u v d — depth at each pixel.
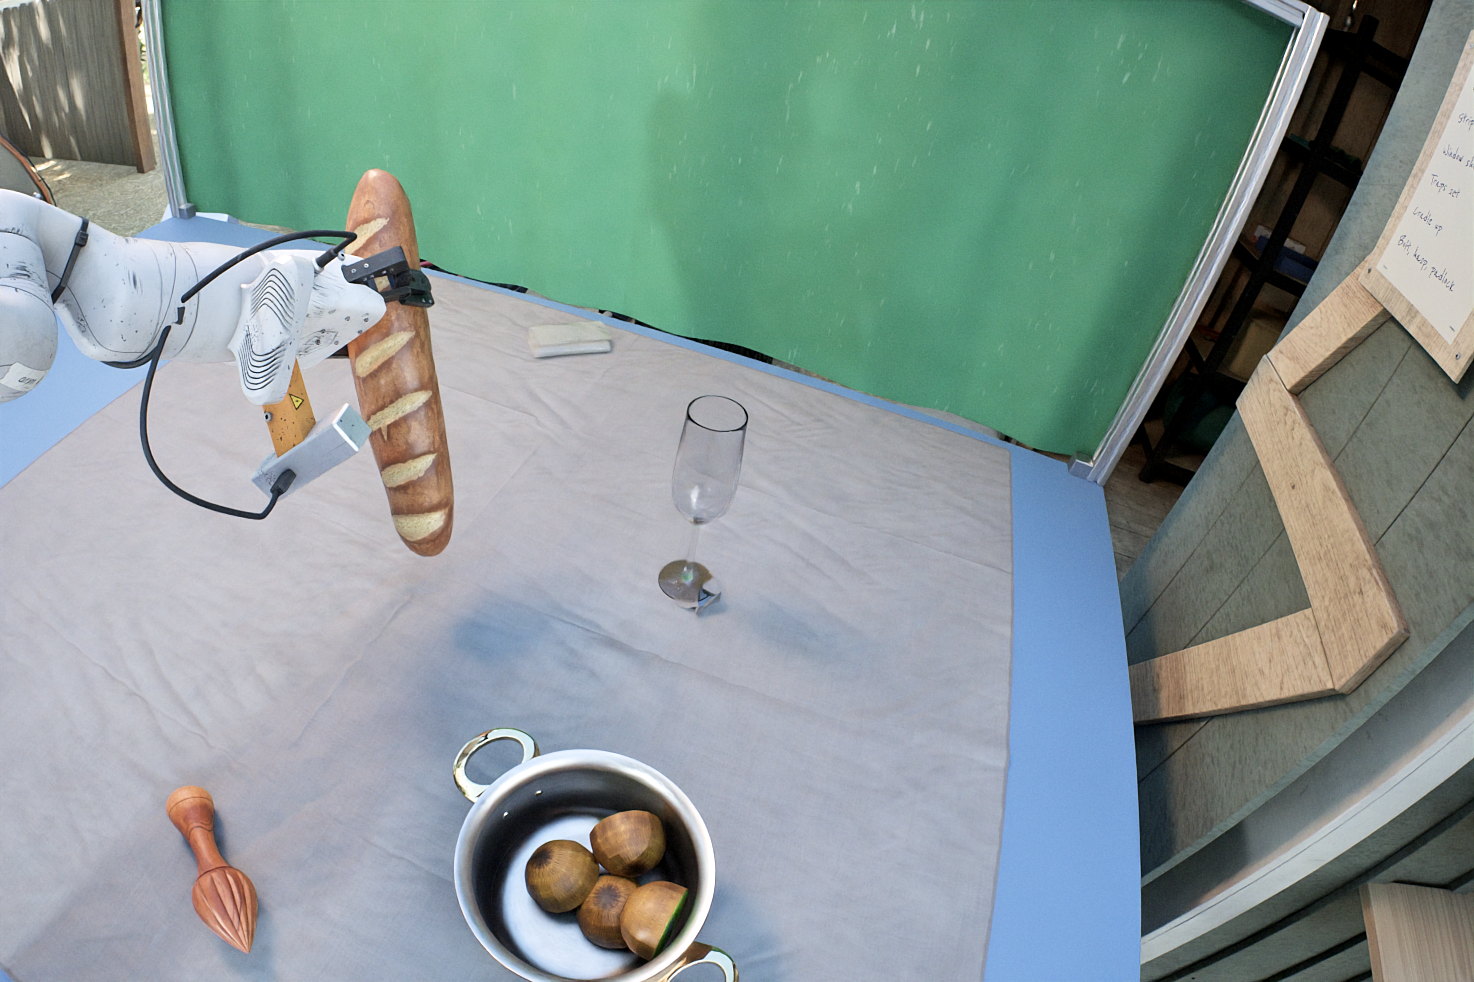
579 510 0.798
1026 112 0.782
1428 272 0.498
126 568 0.618
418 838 0.500
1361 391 0.623
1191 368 2.596
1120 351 0.927
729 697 0.646
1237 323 1.988
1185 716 0.782
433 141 1.041
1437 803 0.519
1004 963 0.487
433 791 0.532
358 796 0.513
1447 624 0.409
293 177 1.162
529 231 1.104
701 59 0.857
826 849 0.550
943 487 0.938
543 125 0.981
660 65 0.883
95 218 2.911
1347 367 0.661
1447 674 0.463
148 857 0.425
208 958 0.386
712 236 1.014
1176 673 0.838
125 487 0.697
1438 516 0.455
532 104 0.968
